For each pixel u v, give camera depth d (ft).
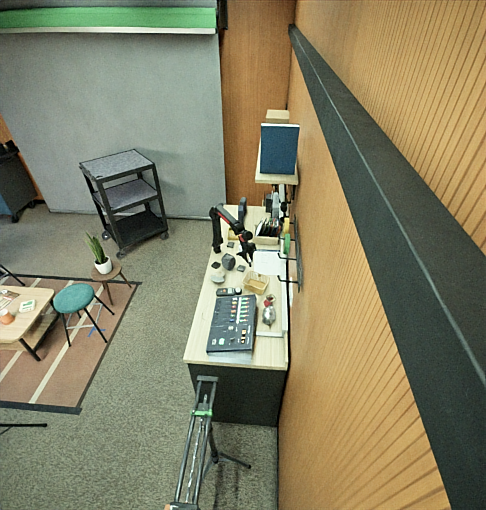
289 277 6.524
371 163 1.221
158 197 11.657
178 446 6.985
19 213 14.551
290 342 5.554
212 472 6.603
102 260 9.469
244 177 13.510
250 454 6.874
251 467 6.680
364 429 1.583
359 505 1.590
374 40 1.765
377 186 1.080
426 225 0.882
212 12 8.694
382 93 1.592
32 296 8.649
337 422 2.105
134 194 11.640
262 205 13.408
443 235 0.845
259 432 7.230
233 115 11.777
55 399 7.764
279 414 7.075
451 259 0.765
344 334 2.062
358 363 1.740
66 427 7.271
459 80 0.937
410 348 0.778
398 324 0.854
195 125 11.242
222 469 6.647
